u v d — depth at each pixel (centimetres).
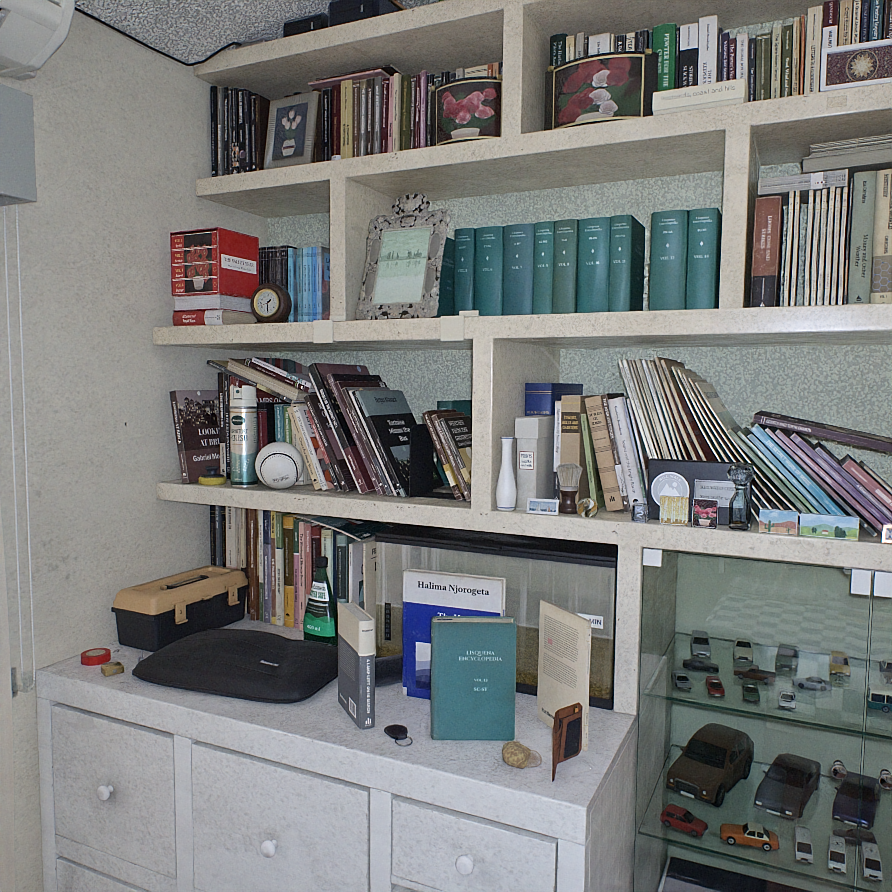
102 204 177.6
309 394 183.0
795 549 132.1
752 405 176.1
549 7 163.2
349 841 133.5
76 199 171.4
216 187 200.6
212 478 190.7
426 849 126.8
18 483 161.8
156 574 197.5
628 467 153.3
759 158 165.5
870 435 142.7
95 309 177.2
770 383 174.1
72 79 169.1
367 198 193.3
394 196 202.0
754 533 134.9
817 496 135.5
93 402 177.8
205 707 148.7
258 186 194.8
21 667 160.3
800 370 171.3
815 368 169.9
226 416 199.8
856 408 167.0
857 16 144.4
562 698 137.5
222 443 201.5
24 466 162.8
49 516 168.8
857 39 144.7
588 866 117.4
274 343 180.6
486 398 154.8
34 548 165.8
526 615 184.7
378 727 140.7
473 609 148.1
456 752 131.4
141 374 190.2
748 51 154.6
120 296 183.4
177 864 152.4
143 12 176.3
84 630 178.4
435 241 165.9
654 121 152.2
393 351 215.6
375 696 154.6
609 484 155.4
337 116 194.7
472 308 173.6
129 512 188.7
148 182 189.5
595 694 151.1
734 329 133.7
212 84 207.0
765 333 132.2
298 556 194.9
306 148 188.9
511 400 164.3
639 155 164.1
